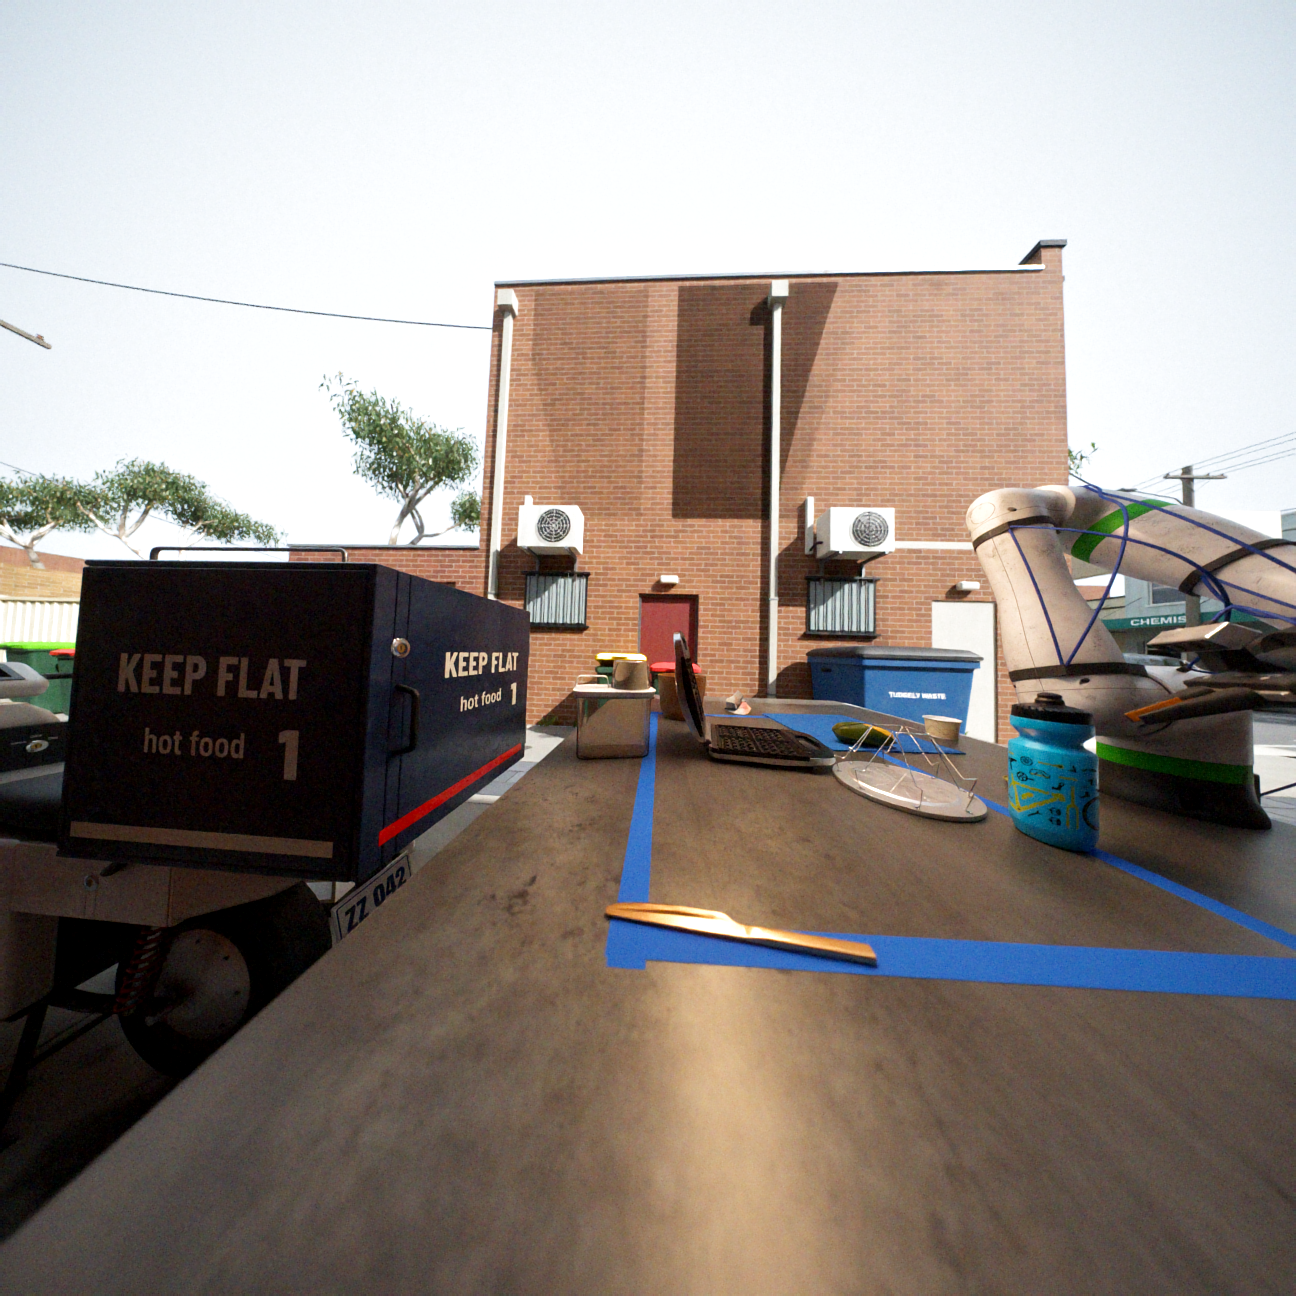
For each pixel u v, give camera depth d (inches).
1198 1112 5.71
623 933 9.17
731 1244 4.30
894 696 111.20
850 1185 4.83
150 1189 4.54
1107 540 20.62
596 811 16.23
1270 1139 5.38
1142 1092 5.97
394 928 9.05
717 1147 5.18
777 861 12.67
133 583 18.09
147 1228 4.23
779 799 18.24
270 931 25.98
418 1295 3.88
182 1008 25.61
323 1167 4.82
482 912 9.73
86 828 17.61
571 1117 5.47
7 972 22.50
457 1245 4.22
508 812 15.81
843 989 7.77
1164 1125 5.53
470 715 26.50
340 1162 4.87
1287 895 11.36
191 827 17.30
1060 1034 6.90
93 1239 4.13
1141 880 12.01
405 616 19.44
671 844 13.61
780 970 8.22
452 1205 4.53
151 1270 3.95
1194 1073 6.26
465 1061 6.17
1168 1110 5.73
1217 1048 6.69
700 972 8.11
